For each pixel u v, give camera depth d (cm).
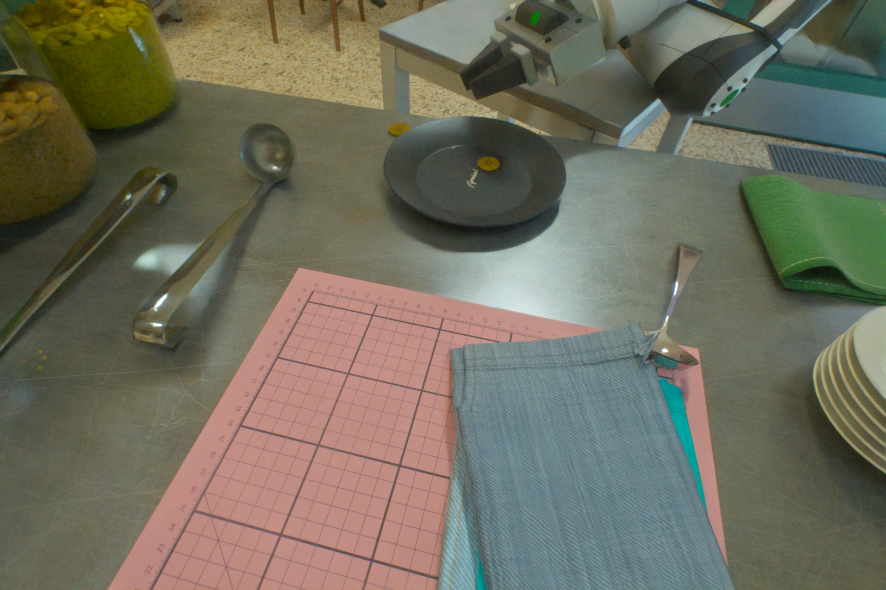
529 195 44.2
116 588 23.4
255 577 23.9
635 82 60.3
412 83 236.1
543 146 47.1
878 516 27.2
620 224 42.7
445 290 37.0
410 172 45.4
